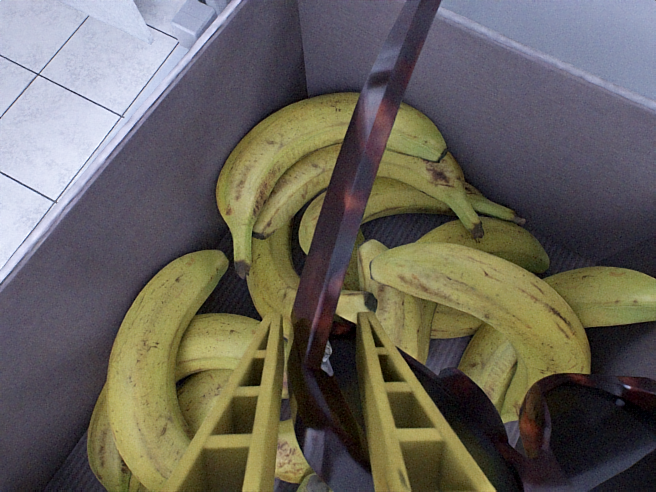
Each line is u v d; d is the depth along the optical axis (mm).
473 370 264
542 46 284
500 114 242
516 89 221
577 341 210
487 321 215
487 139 266
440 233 279
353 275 292
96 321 238
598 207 266
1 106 1297
